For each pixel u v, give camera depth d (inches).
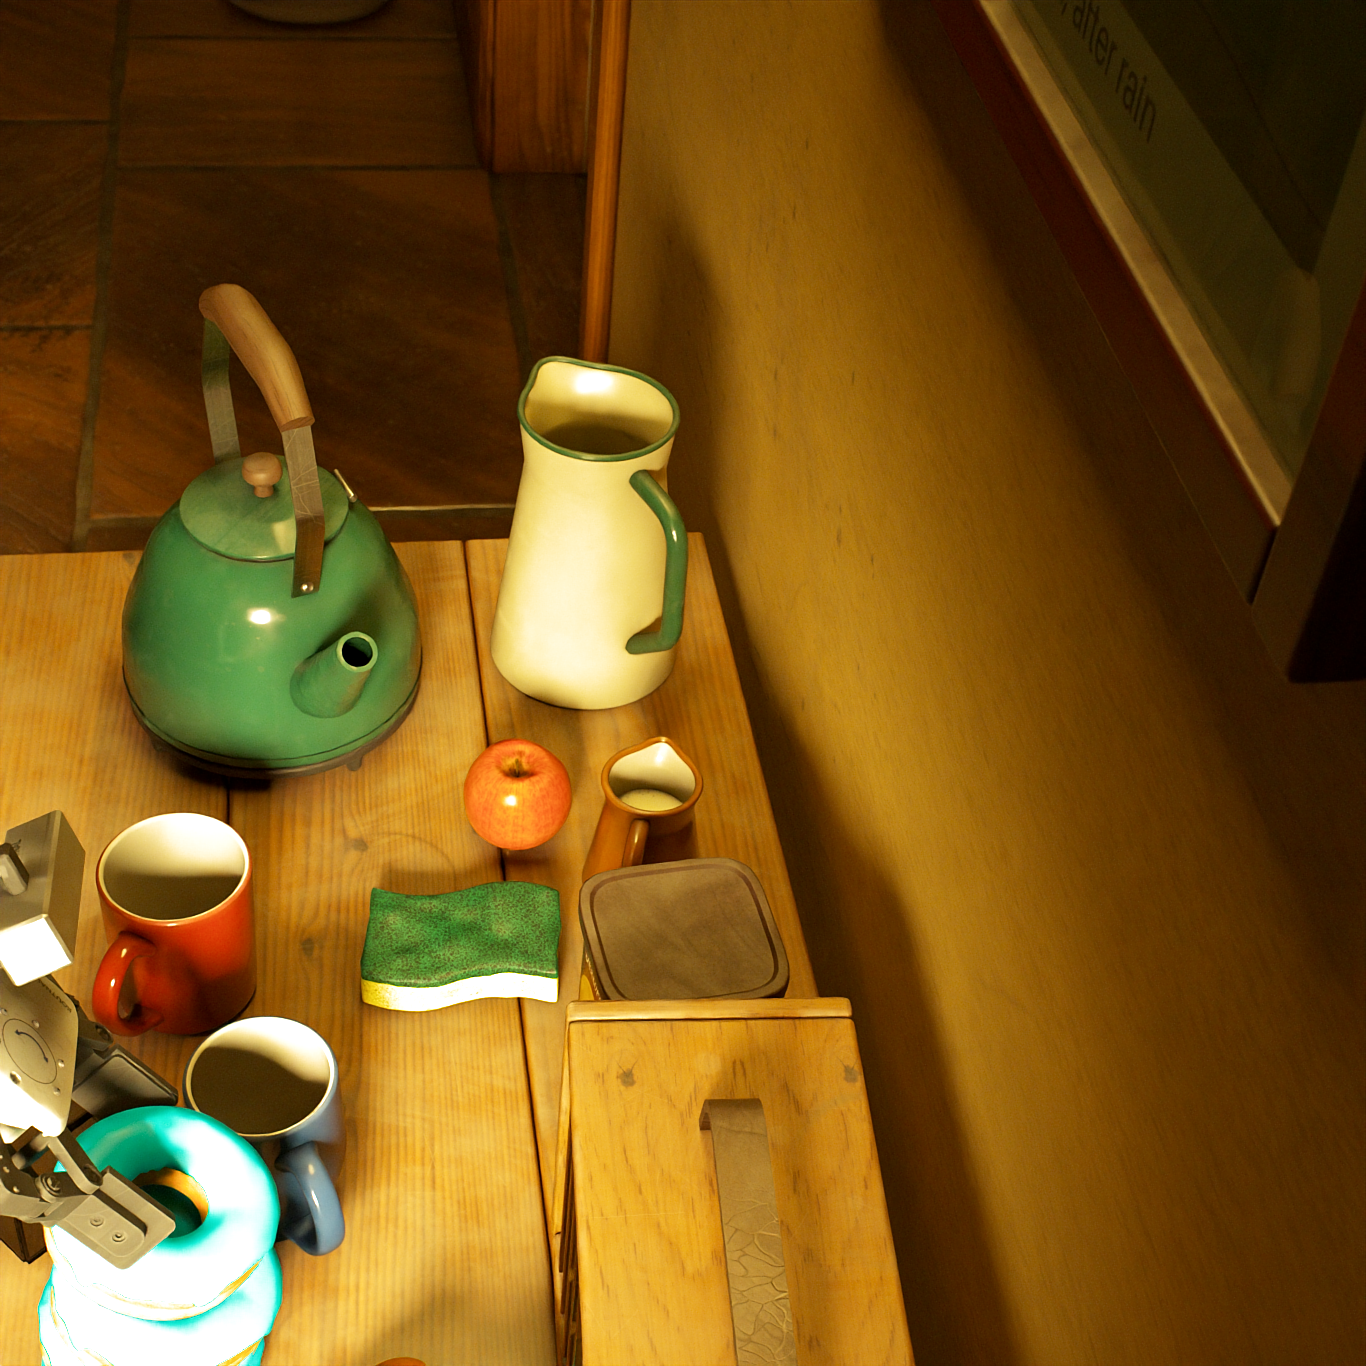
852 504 46.87
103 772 51.10
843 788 48.83
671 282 68.96
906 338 42.05
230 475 49.84
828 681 49.83
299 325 117.74
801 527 51.92
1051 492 34.14
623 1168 35.27
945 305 39.38
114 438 108.82
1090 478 32.40
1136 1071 31.62
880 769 45.48
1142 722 30.76
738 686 55.09
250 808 50.59
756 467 56.91
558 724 53.51
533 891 47.93
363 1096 44.76
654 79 70.52
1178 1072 30.04
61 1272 35.72
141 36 141.43
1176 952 29.91
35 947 32.54
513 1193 43.29
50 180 126.96
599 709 54.03
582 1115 35.99
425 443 110.54
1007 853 37.18
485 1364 40.47
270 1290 37.25
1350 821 24.65
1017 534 35.89
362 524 50.32
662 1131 35.87
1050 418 34.04
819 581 50.29
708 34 60.94
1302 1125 26.25
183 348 115.22
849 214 46.04
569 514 50.69
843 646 48.24
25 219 123.61
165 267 120.90
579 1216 34.59
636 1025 37.48
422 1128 44.28
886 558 44.25
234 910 43.76
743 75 56.39
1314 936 25.69
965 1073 40.28
